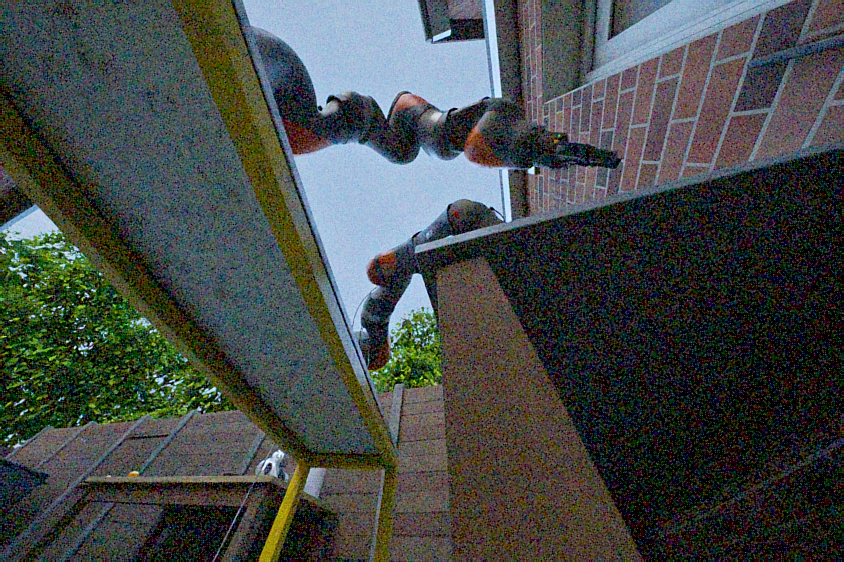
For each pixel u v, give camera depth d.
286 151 0.258
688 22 0.633
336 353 0.403
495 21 1.231
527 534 0.079
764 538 0.547
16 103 0.229
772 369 0.399
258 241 0.322
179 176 0.273
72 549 1.669
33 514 2.086
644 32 0.766
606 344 0.380
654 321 0.347
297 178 0.278
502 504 0.088
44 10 0.188
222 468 1.989
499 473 0.097
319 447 0.750
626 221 0.260
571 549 0.073
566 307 0.337
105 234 0.307
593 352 0.392
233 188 0.281
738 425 0.477
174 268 0.354
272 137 0.237
